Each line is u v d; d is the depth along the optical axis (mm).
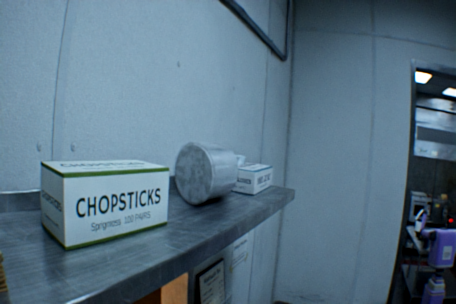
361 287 1768
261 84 1497
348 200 1844
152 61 734
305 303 1966
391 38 1685
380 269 1707
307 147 1992
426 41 1544
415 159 6302
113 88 618
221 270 1179
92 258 326
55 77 465
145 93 721
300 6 2010
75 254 322
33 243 305
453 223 5041
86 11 515
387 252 1689
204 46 964
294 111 2038
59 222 328
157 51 748
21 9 364
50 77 454
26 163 415
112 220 400
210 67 1012
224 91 1124
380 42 1728
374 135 1761
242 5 1217
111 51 599
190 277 979
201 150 675
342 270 1845
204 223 562
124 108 657
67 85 496
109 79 603
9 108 371
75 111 522
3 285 183
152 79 741
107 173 388
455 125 4765
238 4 1124
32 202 420
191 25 882
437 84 4300
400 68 1660
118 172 408
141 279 325
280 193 974
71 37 487
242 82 1274
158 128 782
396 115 1682
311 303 1944
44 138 453
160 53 760
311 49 1976
